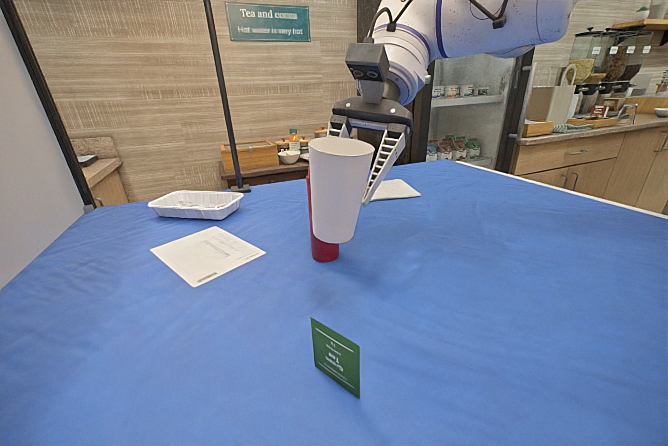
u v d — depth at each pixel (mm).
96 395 324
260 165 1438
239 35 1476
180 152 1569
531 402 298
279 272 527
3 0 663
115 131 1435
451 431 276
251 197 912
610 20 2354
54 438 286
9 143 603
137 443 278
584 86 2142
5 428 297
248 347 375
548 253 551
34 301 480
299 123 1744
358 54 330
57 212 717
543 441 266
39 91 732
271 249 605
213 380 334
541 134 1609
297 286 487
